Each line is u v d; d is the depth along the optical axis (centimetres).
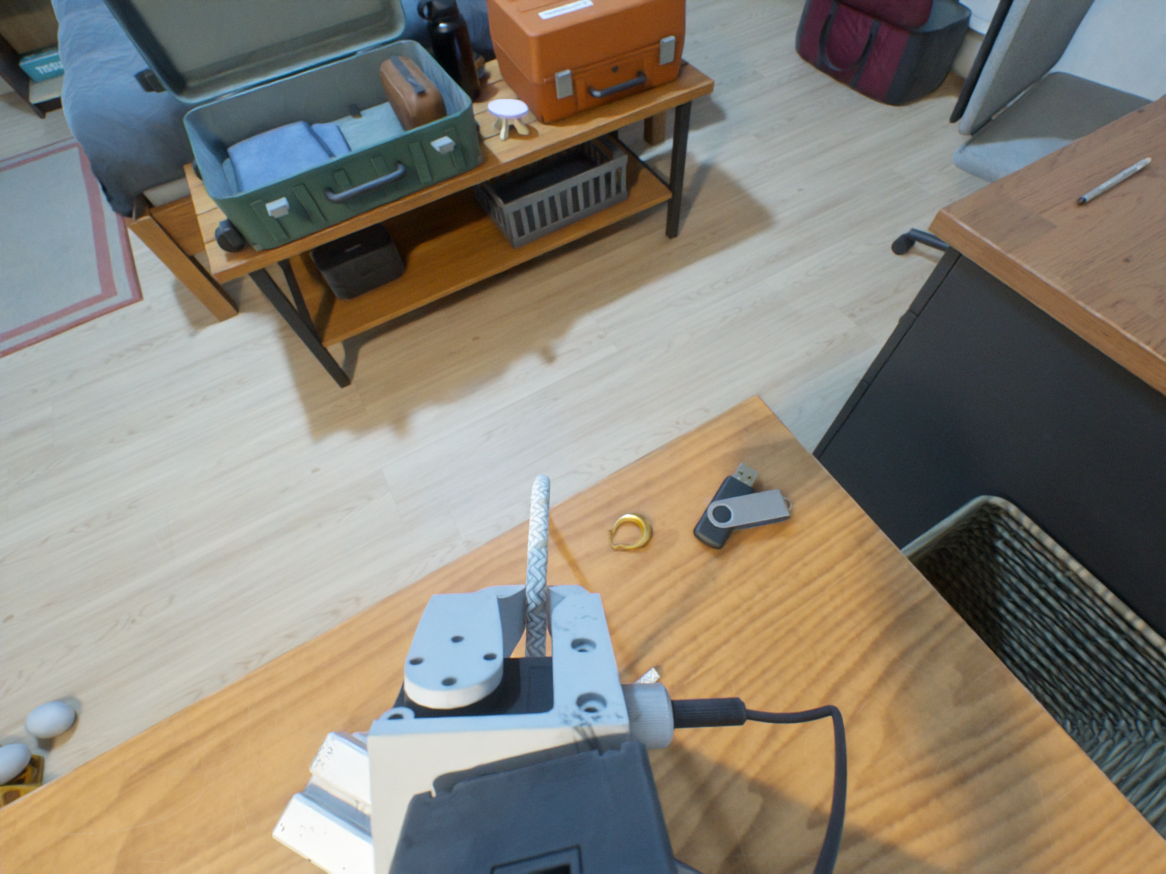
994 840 22.8
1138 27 161.1
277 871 23.8
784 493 31.5
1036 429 66.1
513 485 129.7
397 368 150.6
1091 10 168.4
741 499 30.4
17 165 216.2
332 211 108.7
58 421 148.1
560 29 111.0
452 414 141.5
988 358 67.4
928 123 195.1
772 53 227.2
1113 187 63.1
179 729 26.9
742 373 142.7
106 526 130.5
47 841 24.8
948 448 79.8
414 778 7.6
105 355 159.9
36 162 216.5
